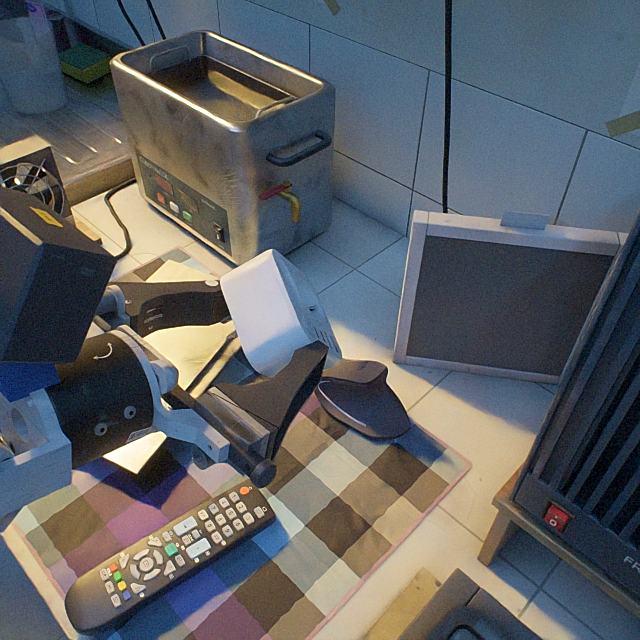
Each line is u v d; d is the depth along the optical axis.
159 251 0.848
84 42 1.263
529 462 0.417
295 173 0.753
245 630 0.499
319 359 0.339
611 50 0.563
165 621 0.504
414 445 0.628
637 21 0.536
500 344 0.661
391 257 0.845
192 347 0.681
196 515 0.547
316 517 0.570
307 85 0.756
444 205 0.728
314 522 0.567
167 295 0.367
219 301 0.388
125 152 0.999
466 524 0.568
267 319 0.354
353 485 0.594
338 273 0.820
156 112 0.752
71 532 0.557
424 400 0.670
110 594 0.497
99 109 1.118
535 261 0.577
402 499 0.584
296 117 0.703
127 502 0.578
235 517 0.546
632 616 0.512
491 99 0.675
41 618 1.260
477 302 0.625
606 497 0.411
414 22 0.698
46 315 0.215
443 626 0.407
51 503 0.577
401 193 0.848
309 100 0.708
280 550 0.547
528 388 0.684
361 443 0.629
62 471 0.257
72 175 0.945
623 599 0.418
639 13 0.532
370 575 0.534
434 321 0.653
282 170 0.732
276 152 0.709
